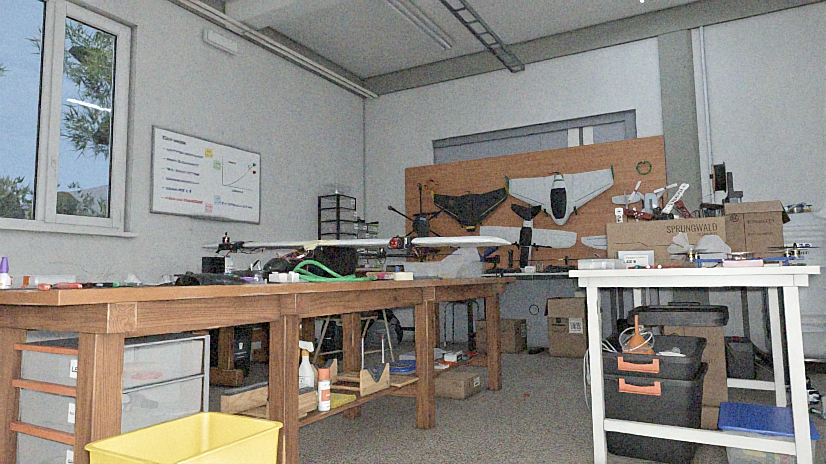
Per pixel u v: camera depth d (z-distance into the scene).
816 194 4.330
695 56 4.841
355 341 2.815
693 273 1.871
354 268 2.448
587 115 5.272
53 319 1.287
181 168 4.229
